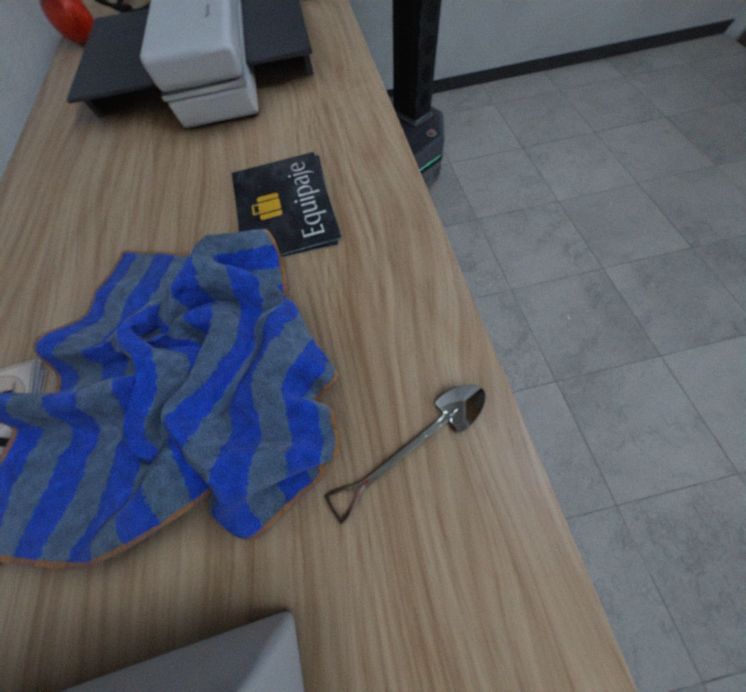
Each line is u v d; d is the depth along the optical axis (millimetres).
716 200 1332
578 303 1171
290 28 392
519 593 176
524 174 1468
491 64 1710
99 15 532
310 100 389
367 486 202
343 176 328
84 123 400
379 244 287
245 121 379
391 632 173
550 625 170
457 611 175
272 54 368
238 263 257
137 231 314
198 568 191
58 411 204
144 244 306
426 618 174
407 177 321
